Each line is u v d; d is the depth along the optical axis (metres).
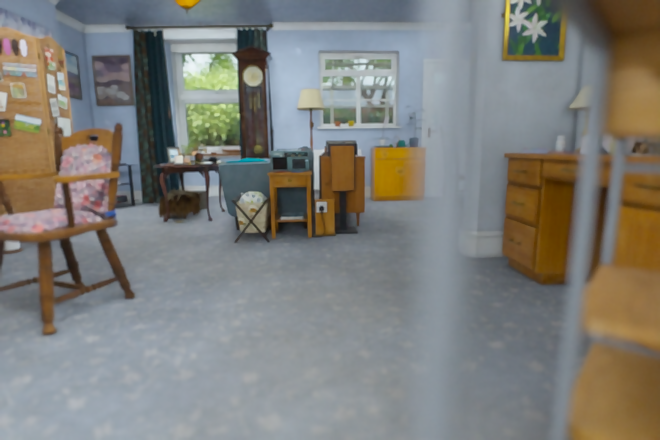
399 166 5.999
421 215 4.777
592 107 0.643
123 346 1.654
